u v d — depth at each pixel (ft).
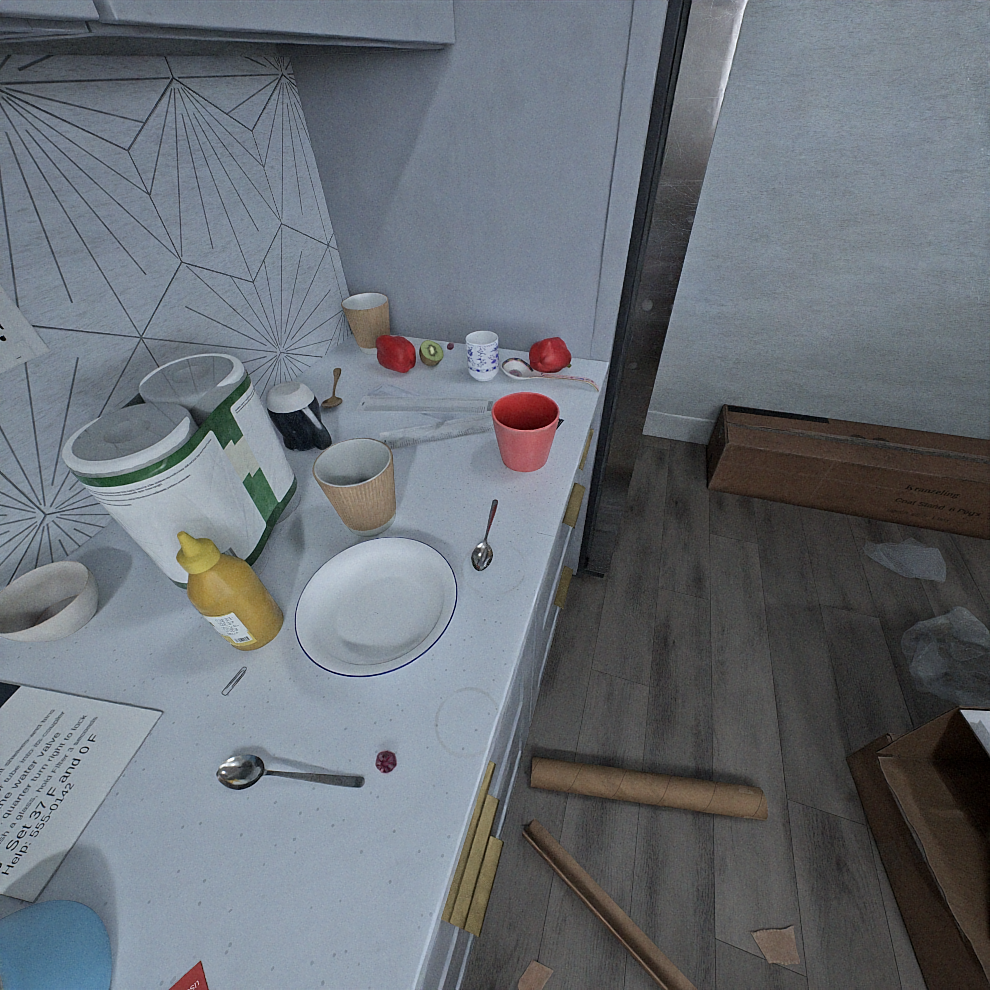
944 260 4.891
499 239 2.917
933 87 4.122
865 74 4.199
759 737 4.118
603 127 2.374
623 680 4.534
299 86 2.699
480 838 1.762
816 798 3.768
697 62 2.216
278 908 1.156
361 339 3.325
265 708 1.524
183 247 2.254
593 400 2.864
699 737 4.133
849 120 4.426
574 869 3.469
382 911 1.147
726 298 5.810
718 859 3.498
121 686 1.594
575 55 2.224
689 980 3.042
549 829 3.666
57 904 1.144
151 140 2.025
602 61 2.208
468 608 1.784
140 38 1.922
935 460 5.543
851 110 4.377
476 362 2.944
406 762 1.393
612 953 3.145
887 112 4.312
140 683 1.600
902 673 4.506
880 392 5.970
